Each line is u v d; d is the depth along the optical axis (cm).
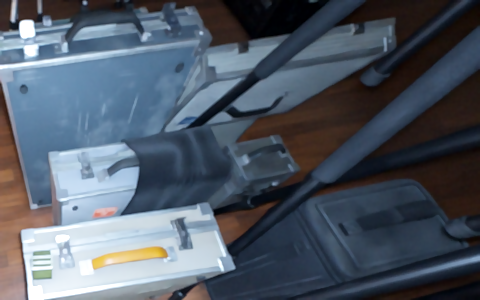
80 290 45.1
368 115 106.1
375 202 45.4
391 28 52.0
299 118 106.1
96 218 66.1
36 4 132.9
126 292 55.5
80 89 50.4
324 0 110.1
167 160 51.2
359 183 95.6
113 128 62.0
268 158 71.9
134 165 51.6
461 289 38.7
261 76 46.5
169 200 61.9
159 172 51.9
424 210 40.4
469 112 106.0
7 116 108.4
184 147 54.6
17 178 98.2
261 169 70.7
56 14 130.1
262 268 58.0
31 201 87.8
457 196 93.3
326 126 104.5
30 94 49.5
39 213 93.1
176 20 45.4
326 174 37.8
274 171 70.5
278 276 54.4
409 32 122.4
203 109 62.9
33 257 43.6
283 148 68.3
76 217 63.3
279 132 103.8
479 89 110.1
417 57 116.9
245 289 64.2
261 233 49.5
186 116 65.1
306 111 107.2
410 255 42.2
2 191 96.3
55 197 61.0
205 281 80.4
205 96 56.7
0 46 45.2
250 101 63.8
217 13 128.8
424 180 95.7
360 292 32.4
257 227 49.3
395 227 43.9
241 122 86.0
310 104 108.5
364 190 46.4
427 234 43.4
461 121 104.5
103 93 52.1
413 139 101.9
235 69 50.5
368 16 126.6
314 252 45.8
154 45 44.9
